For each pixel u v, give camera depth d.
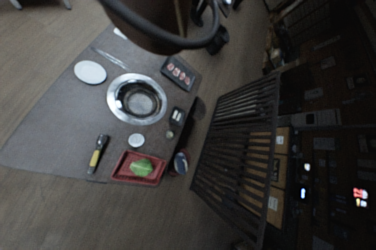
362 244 1.761
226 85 2.433
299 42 4.763
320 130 3.053
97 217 0.994
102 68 0.571
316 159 2.855
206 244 1.818
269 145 0.979
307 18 3.938
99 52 0.572
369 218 1.829
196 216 1.724
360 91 2.653
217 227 2.007
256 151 1.057
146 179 0.697
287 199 1.648
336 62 3.373
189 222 1.636
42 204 0.782
